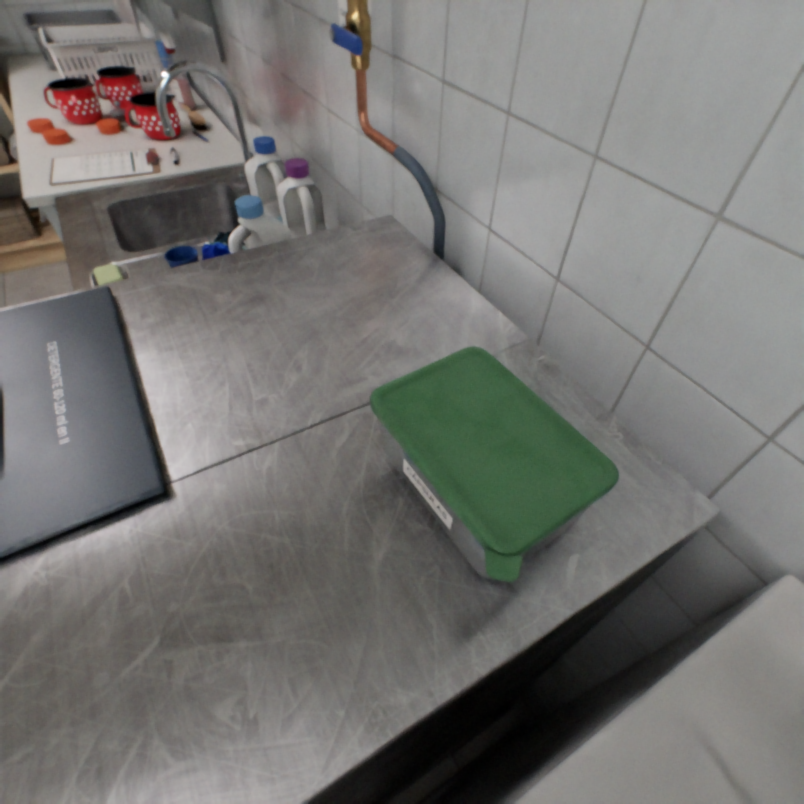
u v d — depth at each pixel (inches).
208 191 60.43
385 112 32.41
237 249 33.92
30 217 105.04
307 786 12.22
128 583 15.50
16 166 93.56
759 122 14.19
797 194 14.02
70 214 53.58
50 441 18.61
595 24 17.42
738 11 13.69
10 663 13.89
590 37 17.76
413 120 29.83
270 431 19.90
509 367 23.01
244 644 14.39
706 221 16.52
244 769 12.41
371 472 18.71
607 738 13.11
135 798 11.98
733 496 19.68
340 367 22.62
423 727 14.79
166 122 47.74
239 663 14.04
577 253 22.17
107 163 62.57
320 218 41.37
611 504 18.09
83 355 21.91
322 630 14.74
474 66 23.49
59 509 16.67
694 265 17.48
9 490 17.12
